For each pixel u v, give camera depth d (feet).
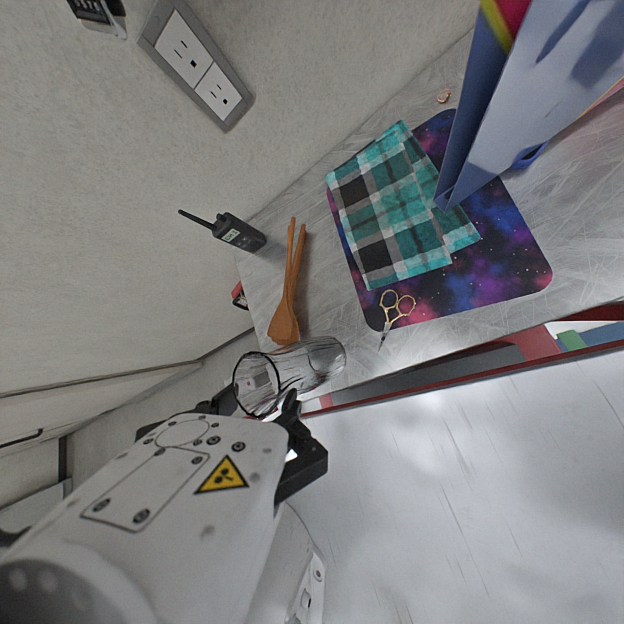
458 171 0.883
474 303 0.946
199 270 2.094
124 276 1.781
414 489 0.914
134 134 0.966
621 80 0.708
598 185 0.804
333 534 1.059
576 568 0.681
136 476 0.326
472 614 0.787
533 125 0.671
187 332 3.552
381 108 1.264
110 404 5.914
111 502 0.284
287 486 0.392
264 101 1.035
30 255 1.308
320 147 1.369
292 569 0.975
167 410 6.458
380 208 1.171
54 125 0.849
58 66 0.728
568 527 0.698
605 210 0.789
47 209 1.113
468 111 0.588
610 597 0.644
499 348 2.106
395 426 0.975
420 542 0.885
